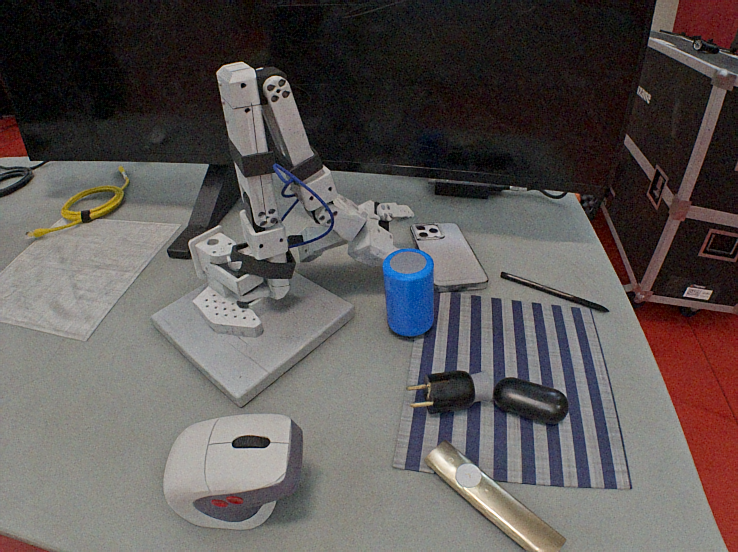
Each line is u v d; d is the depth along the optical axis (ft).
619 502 1.008
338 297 1.633
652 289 4.492
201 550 0.918
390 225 2.161
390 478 1.111
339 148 1.880
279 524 0.995
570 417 1.248
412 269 1.377
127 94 1.856
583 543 0.926
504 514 0.977
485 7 1.447
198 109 1.860
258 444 0.873
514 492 1.065
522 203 2.374
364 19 1.542
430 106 1.708
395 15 1.517
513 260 1.933
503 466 1.125
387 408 1.301
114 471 1.069
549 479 1.083
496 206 2.339
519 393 1.236
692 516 0.939
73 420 1.191
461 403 1.219
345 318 1.580
